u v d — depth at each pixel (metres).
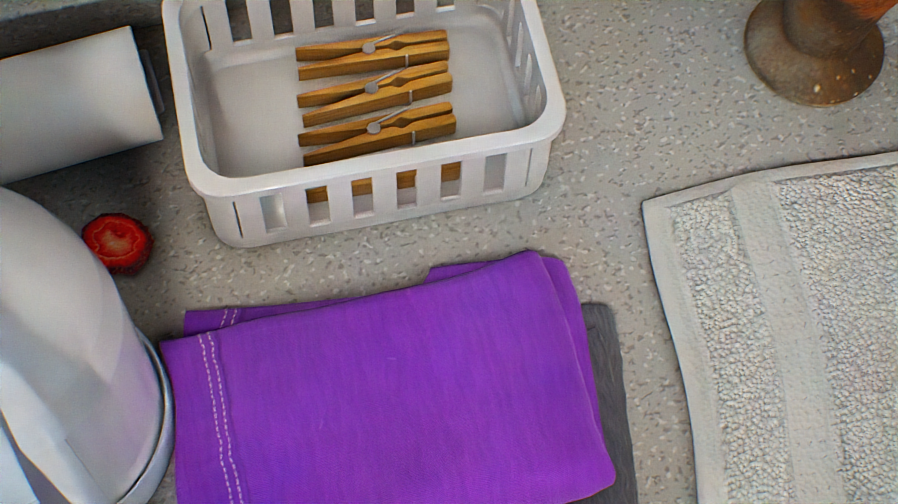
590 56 0.656
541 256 0.609
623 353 0.590
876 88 0.652
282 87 0.641
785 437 0.571
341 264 0.605
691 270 0.602
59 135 0.587
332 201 0.583
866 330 0.593
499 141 0.565
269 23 0.630
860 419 0.575
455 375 0.556
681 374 0.586
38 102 0.581
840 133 0.640
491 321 0.569
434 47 0.640
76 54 0.590
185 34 0.613
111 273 0.599
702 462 0.564
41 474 0.406
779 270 0.605
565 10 0.668
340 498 0.531
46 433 0.456
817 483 0.563
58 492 0.429
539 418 0.545
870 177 0.625
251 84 0.642
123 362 0.484
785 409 0.576
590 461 0.538
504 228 0.615
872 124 0.643
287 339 0.565
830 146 0.637
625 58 0.656
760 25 0.655
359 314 0.571
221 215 0.577
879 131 0.641
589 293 0.602
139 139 0.604
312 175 0.556
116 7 0.638
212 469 0.549
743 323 0.592
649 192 0.625
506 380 0.555
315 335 0.566
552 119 0.570
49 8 0.627
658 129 0.639
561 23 0.664
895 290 0.602
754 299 0.598
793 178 0.624
